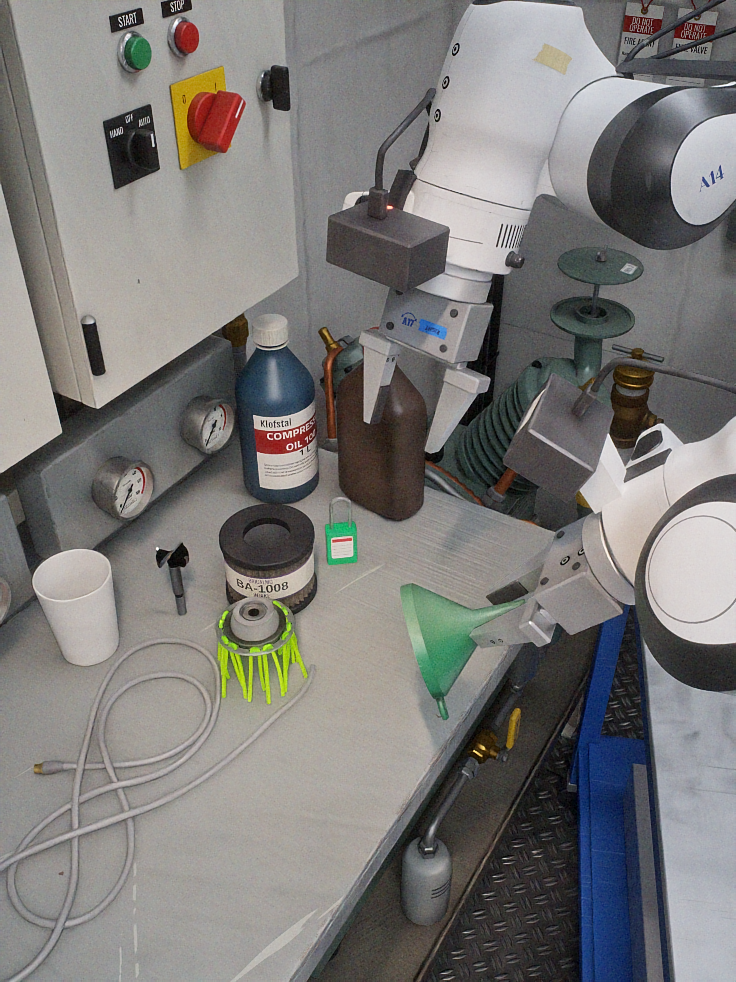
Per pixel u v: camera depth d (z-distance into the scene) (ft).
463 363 2.310
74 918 2.442
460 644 2.189
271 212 3.051
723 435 1.736
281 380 3.491
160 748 2.879
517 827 5.978
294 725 2.944
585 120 2.077
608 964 4.591
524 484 4.896
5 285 2.238
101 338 2.570
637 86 2.043
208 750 2.872
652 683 3.573
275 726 2.942
